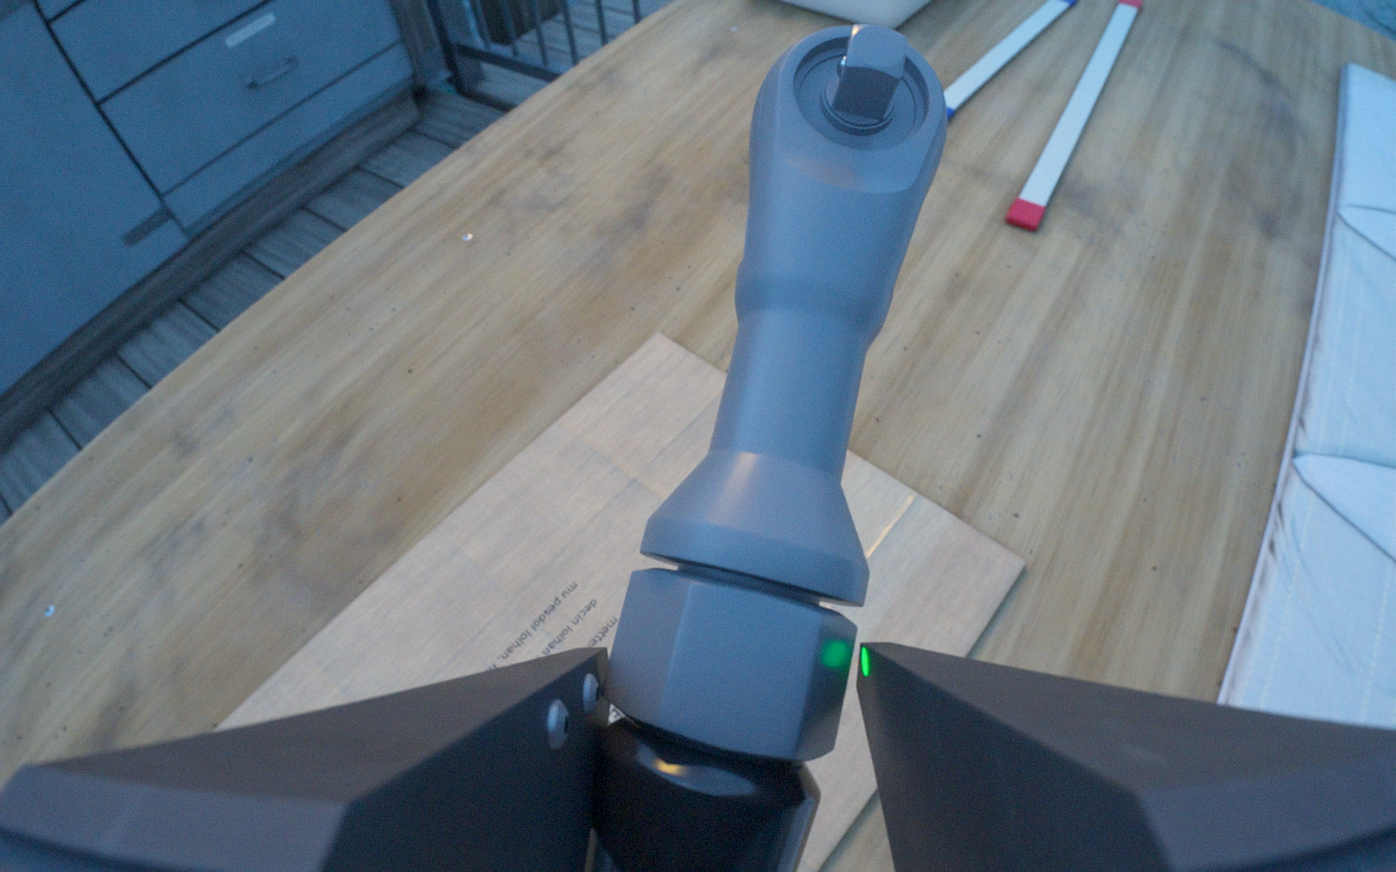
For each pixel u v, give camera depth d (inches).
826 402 4.74
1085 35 21.34
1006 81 19.88
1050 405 13.44
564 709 3.43
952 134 18.49
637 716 4.19
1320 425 12.50
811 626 4.15
